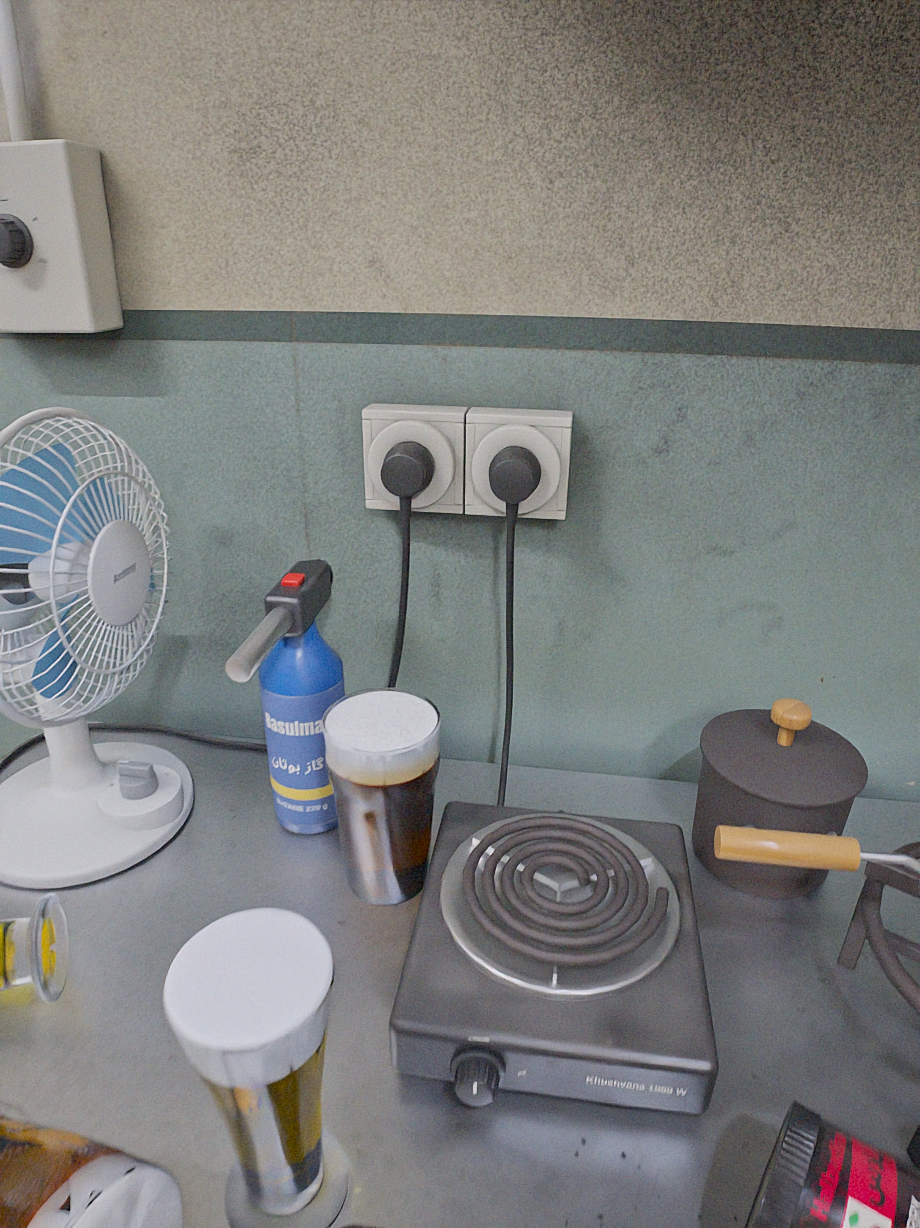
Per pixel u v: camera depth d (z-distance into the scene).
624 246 0.568
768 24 0.496
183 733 0.788
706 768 0.608
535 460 0.595
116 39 0.558
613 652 0.712
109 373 0.671
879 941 0.462
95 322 0.606
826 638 0.674
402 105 0.551
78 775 0.642
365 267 0.602
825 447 0.607
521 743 0.769
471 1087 0.418
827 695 0.697
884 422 0.592
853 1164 0.340
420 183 0.571
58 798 0.640
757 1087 0.458
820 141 0.520
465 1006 0.446
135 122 0.581
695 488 0.637
